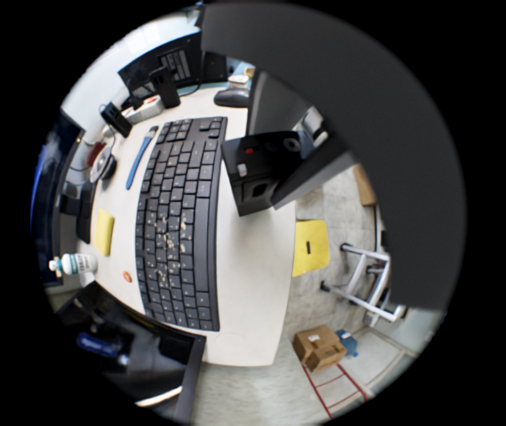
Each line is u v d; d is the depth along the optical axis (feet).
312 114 1.354
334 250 3.343
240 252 0.520
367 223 3.556
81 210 0.429
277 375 0.340
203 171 0.500
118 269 0.453
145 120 0.617
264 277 0.509
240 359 0.418
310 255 1.797
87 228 0.421
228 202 0.547
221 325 0.460
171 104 0.597
